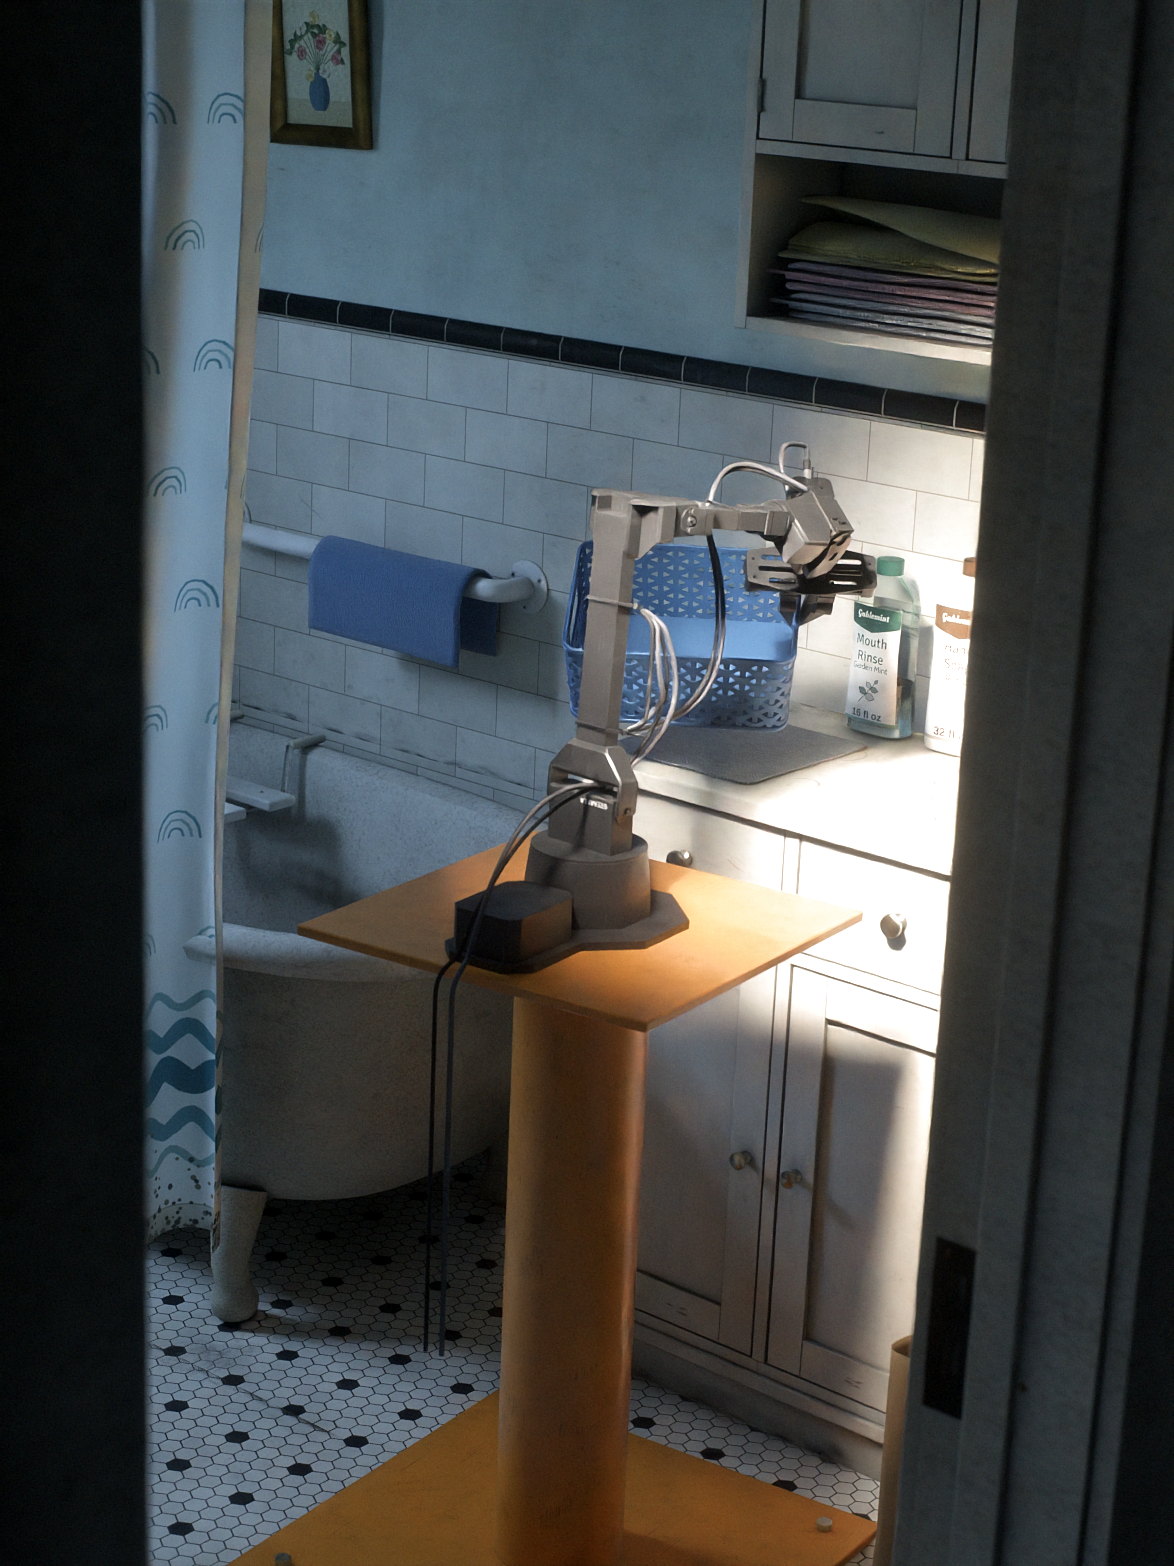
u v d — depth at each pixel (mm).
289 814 4411
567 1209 3089
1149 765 1784
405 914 3056
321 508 4387
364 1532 3298
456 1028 3706
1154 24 1685
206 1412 3572
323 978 3557
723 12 3730
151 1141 3635
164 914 3578
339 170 4228
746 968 2941
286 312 4336
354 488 4333
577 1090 3049
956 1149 1937
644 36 3820
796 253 3533
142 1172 1158
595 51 3878
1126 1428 1908
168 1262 3963
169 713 3502
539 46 3939
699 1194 3579
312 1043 3651
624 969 2924
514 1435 3192
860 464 3728
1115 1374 1896
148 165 3330
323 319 4288
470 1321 3835
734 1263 3554
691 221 3829
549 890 2982
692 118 3795
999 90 3272
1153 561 1754
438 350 4169
